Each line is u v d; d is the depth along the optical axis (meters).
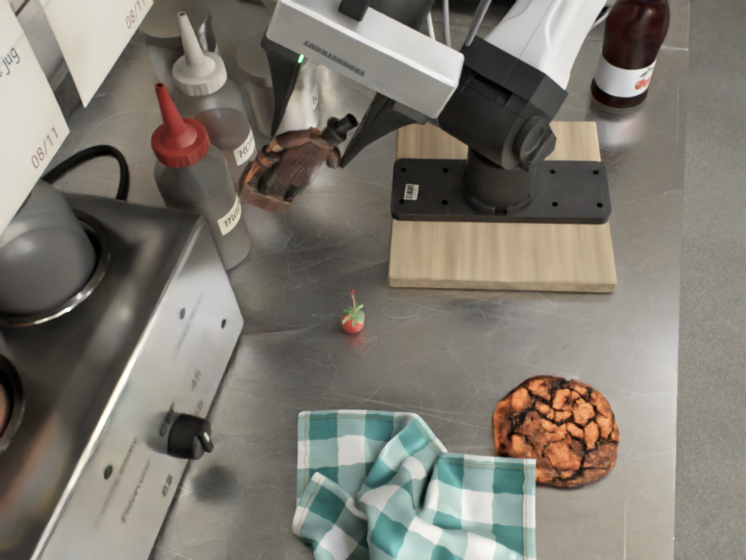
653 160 0.773
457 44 0.887
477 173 0.682
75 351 0.492
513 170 0.663
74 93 0.844
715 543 1.433
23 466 0.450
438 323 0.675
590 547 0.563
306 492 0.577
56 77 0.821
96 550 0.483
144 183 0.785
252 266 0.719
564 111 0.817
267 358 0.663
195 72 0.649
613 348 0.654
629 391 0.631
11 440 0.459
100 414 0.466
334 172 0.782
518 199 0.699
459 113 0.617
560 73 0.606
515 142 0.608
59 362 0.487
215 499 0.595
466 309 0.682
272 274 0.713
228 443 0.620
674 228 0.723
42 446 0.456
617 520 0.573
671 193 0.747
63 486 0.442
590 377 0.640
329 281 0.706
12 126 0.298
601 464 0.584
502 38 0.603
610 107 0.814
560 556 0.560
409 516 0.540
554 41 0.586
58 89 0.817
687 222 1.855
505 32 0.602
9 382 0.519
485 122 0.605
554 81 0.601
